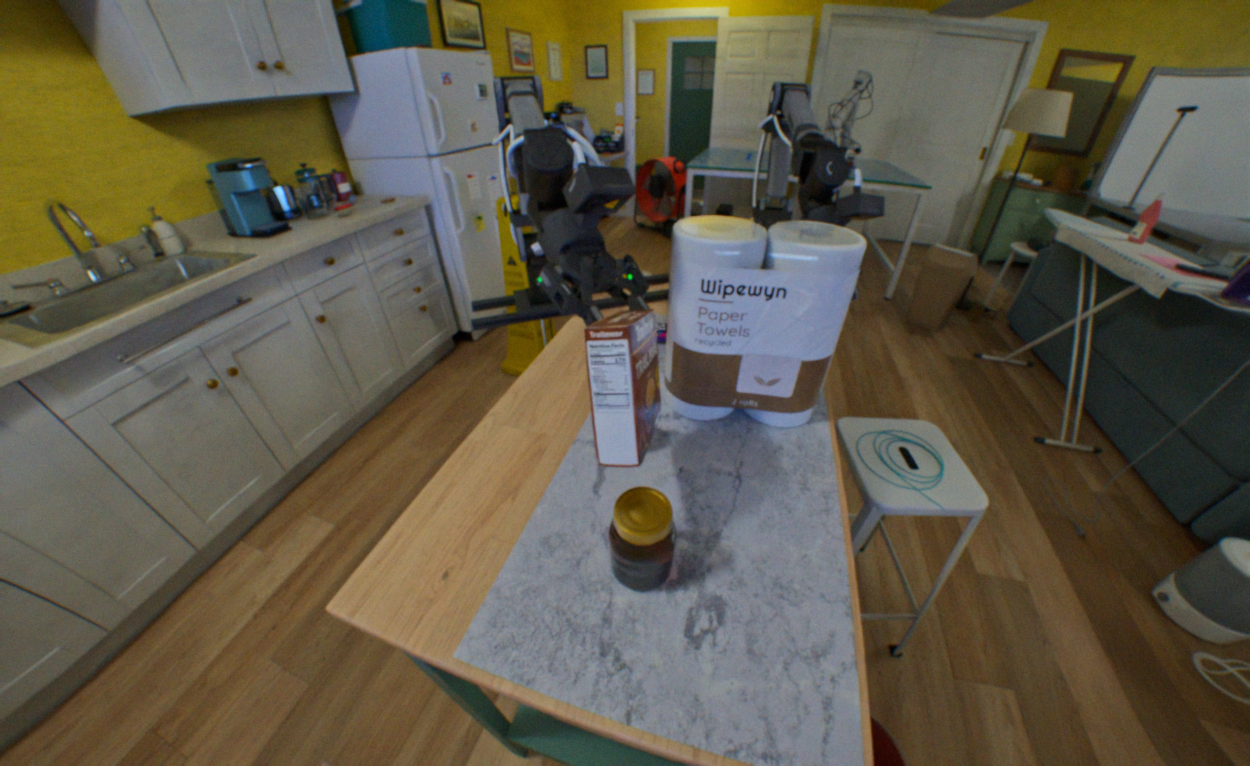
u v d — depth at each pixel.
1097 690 0.945
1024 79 3.085
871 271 3.525
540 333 2.132
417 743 0.928
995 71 3.176
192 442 1.161
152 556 1.074
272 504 1.504
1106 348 1.788
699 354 0.552
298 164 1.811
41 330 0.998
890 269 2.991
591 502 0.503
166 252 1.319
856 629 0.374
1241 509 1.121
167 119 1.279
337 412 1.692
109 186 1.166
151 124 1.237
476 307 0.934
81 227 0.972
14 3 0.931
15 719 0.856
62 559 0.873
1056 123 2.073
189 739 0.880
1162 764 0.810
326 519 1.468
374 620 0.383
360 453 1.753
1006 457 1.692
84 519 0.910
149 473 1.046
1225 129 2.389
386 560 0.437
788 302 0.489
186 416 1.136
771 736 0.307
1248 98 2.281
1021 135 3.338
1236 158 2.449
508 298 0.947
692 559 0.440
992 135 3.459
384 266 1.815
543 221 0.488
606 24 3.866
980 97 3.328
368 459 1.725
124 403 0.969
